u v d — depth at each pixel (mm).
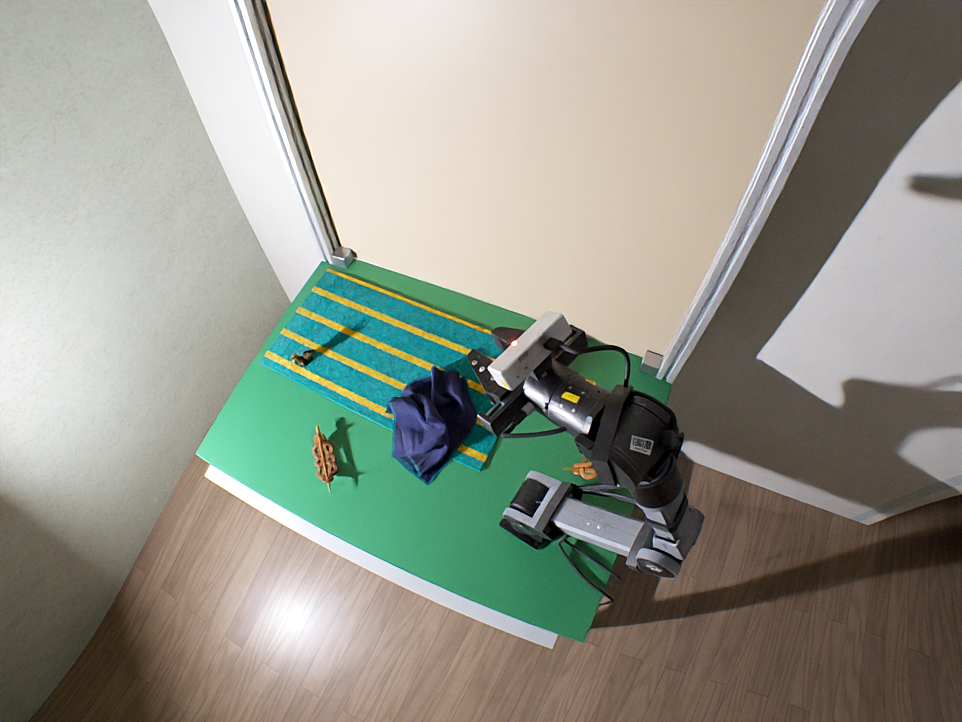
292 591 1623
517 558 947
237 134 1344
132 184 1200
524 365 511
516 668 1496
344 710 1417
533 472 884
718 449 1677
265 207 1626
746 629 1507
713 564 1637
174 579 1618
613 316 1078
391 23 685
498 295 1191
